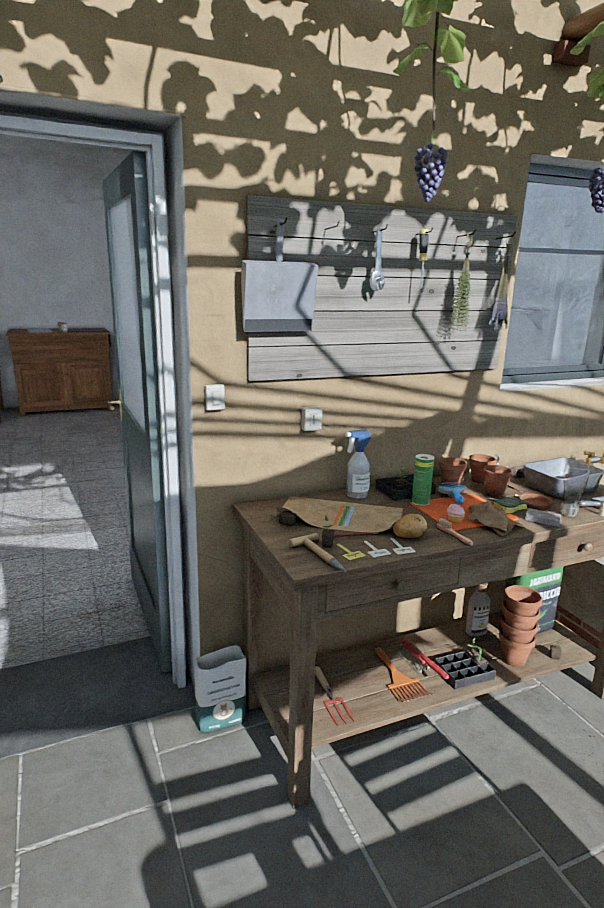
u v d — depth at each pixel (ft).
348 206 6.486
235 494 7.022
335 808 6.297
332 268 6.617
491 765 6.905
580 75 7.267
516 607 7.454
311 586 5.414
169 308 6.506
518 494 7.560
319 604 5.660
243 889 5.474
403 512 6.883
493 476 7.362
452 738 7.279
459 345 7.618
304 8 5.822
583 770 6.887
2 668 8.305
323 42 5.980
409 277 7.127
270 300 6.233
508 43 6.779
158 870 5.620
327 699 7.053
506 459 8.631
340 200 6.511
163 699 7.779
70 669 8.309
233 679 7.153
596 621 8.756
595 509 7.147
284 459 7.155
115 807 6.250
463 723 7.524
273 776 6.661
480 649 7.576
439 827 6.125
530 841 6.018
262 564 6.540
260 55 5.778
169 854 5.770
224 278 6.243
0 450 17.777
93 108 5.502
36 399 21.701
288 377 6.782
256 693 7.382
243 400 6.725
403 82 6.420
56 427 20.425
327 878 5.590
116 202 7.681
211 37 5.566
